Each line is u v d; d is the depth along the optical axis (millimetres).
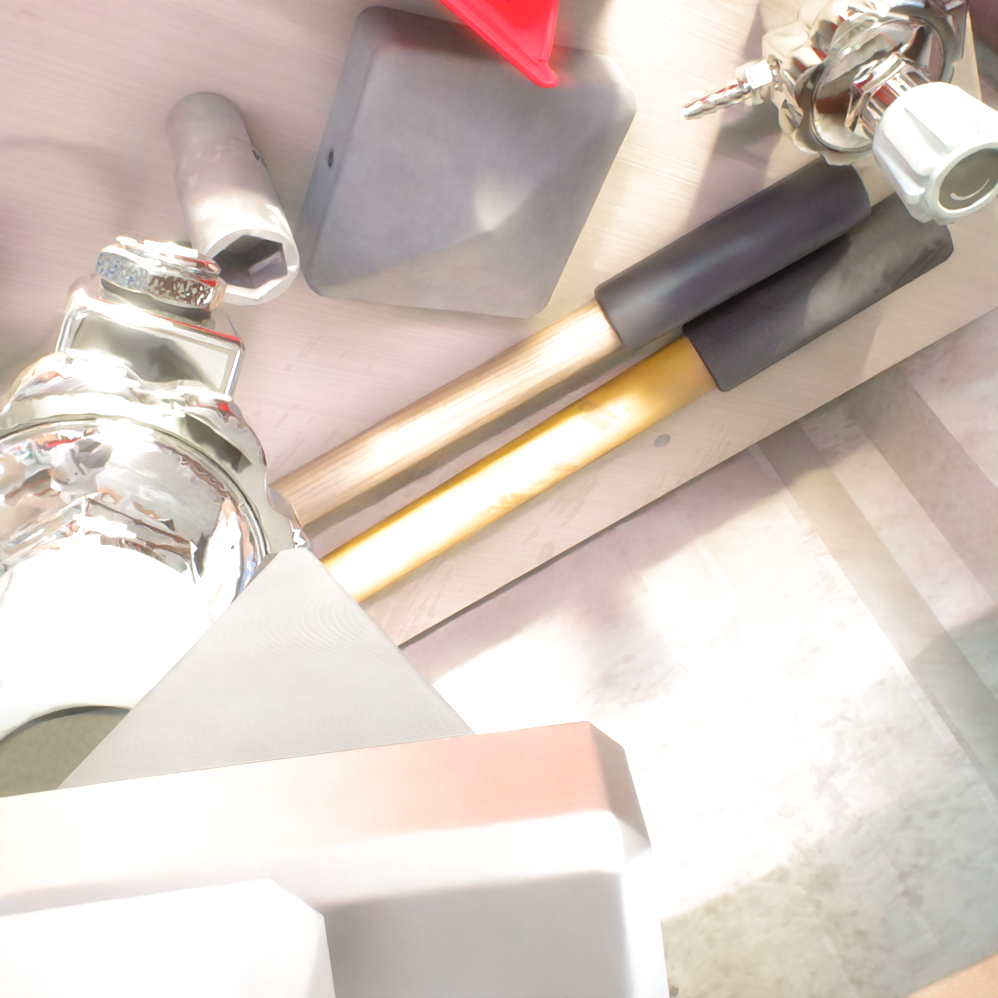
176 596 134
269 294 362
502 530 593
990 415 624
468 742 57
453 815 50
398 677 81
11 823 55
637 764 604
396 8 394
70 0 363
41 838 54
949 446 629
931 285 566
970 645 602
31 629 112
